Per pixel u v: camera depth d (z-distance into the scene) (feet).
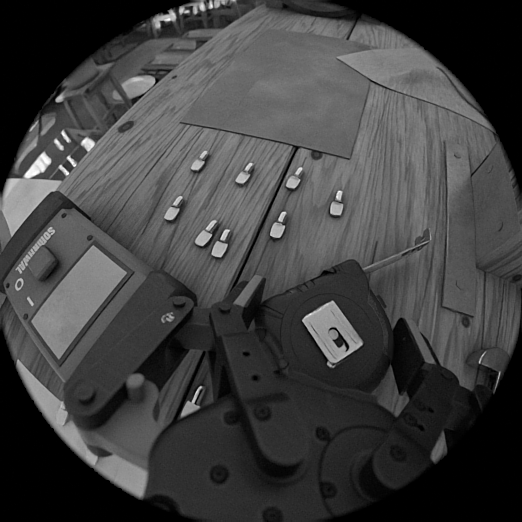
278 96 0.806
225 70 0.919
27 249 0.477
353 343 0.368
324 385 0.240
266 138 0.713
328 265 0.538
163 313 0.289
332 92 0.808
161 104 0.838
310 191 0.627
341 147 0.684
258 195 0.629
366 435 0.189
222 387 0.267
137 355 0.222
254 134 0.723
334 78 0.850
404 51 0.987
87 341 0.388
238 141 0.720
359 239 0.561
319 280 0.433
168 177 0.674
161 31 8.070
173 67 5.166
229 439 0.170
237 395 0.193
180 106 0.822
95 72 3.543
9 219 1.055
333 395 0.226
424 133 0.712
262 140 0.717
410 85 0.812
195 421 0.179
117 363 0.208
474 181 0.596
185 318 0.297
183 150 0.718
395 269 0.526
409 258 0.535
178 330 0.285
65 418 0.409
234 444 0.167
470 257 0.518
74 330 0.393
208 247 0.572
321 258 0.546
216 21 6.853
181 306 0.308
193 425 0.175
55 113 5.983
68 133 4.232
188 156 0.705
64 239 0.480
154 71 5.352
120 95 4.405
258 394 0.192
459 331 0.460
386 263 0.506
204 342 0.320
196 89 0.866
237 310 0.325
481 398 0.230
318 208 0.603
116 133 0.783
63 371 0.367
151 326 0.264
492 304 0.476
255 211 0.609
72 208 0.537
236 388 0.196
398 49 0.993
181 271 0.549
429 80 0.832
